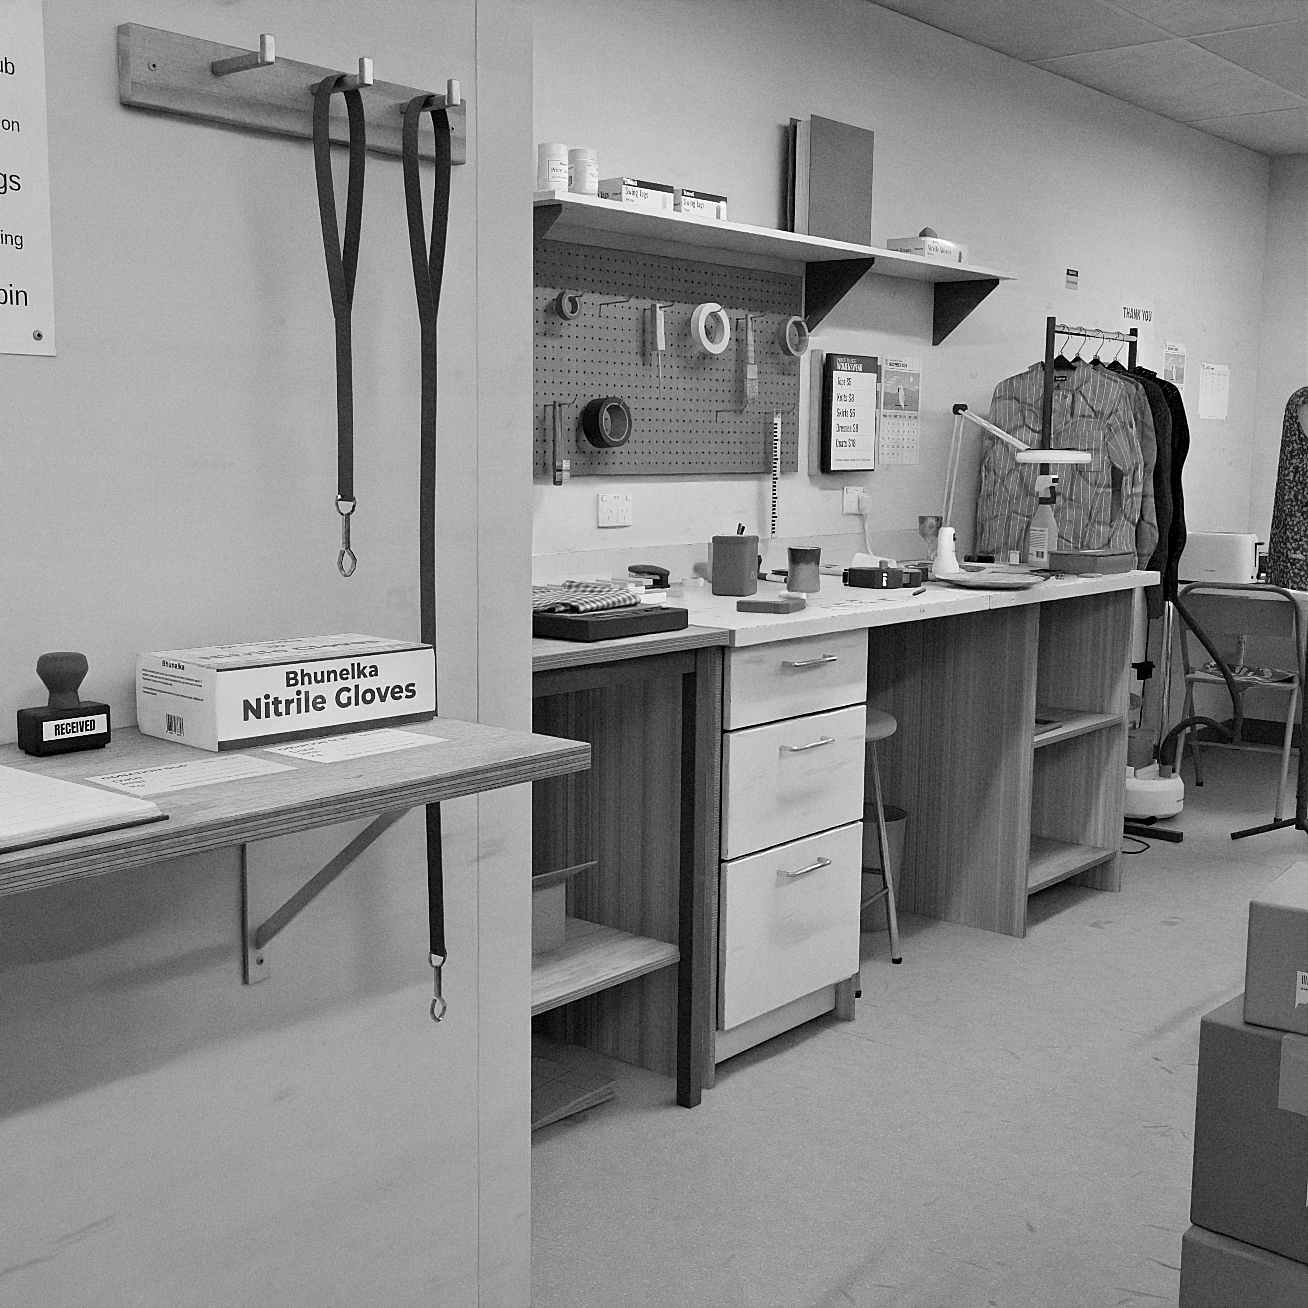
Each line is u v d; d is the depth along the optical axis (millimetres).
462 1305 1714
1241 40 4693
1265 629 5323
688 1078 3013
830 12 4173
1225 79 5193
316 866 1508
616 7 3562
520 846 1717
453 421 1589
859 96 4308
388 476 1532
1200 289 6159
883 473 4570
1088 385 4631
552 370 3486
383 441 1523
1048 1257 2489
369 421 1508
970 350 4879
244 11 1366
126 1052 1371
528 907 1735
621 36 3582
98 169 1278
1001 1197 2683
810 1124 2958
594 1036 3294
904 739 4252
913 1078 3177
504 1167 1744
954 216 4736
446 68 1541
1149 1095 3111
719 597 3523
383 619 1543
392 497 1538
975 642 4090
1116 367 4825
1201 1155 2079
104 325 1294
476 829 1664
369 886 1560
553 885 2982
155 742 1272
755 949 3150
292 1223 1526
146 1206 1400
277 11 1391
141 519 1335
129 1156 1382
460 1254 1704
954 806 4173
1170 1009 3585
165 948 1391
